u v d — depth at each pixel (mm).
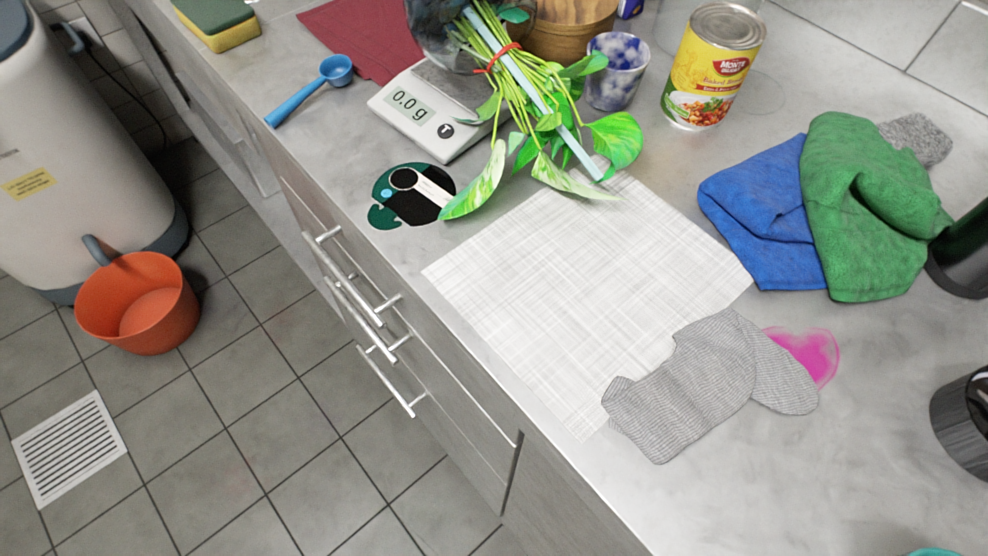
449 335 464
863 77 636
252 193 1513
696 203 528
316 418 1311
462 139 541
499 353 438
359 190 528
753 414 417
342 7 674
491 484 903
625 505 380
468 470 1039
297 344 1413
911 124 556
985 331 460
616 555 517
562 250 493
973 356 447
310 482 1232
